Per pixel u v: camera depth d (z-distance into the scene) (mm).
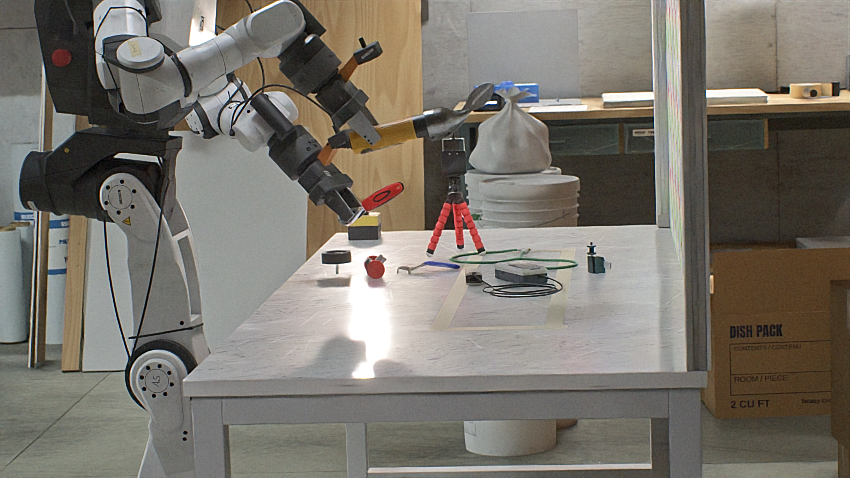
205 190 7524
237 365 3099
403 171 7908
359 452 4714
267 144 3912
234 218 7474
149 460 3868
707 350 2919
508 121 6349
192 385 2993
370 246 4445
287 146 3873
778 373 6147
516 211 6006
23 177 3823
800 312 6125
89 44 3706
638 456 5721
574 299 3613
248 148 3919
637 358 3037
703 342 2918
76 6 3545
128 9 3466
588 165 8237
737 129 7437
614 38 8165
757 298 6112
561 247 4313
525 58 8072
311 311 3587
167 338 3833
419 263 4148
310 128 7956
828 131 8159
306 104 7969
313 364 3085
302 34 3480
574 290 3716
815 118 8091
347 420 2989
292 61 3462
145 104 3372
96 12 3489
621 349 3115
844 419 3813
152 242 3786
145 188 3780
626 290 3694
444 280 3900
